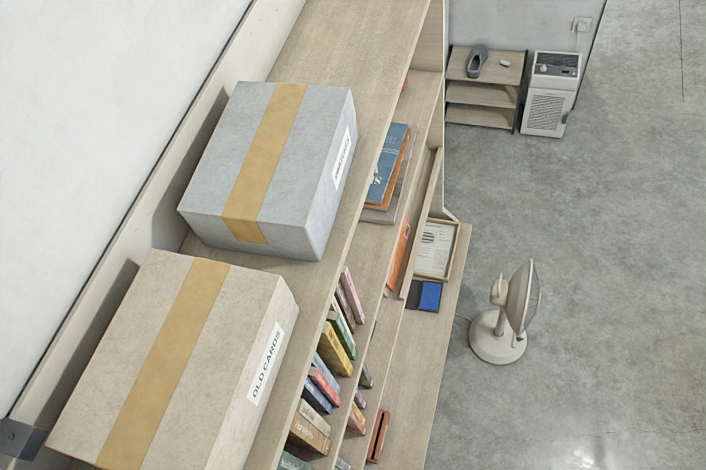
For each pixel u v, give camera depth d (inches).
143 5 24.27
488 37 115.20
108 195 24.15
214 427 19.95
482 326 98.20
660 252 102.96
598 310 98.66
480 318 99.41
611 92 126.56
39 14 19.24
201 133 29.72
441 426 91.85
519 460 87.17
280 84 29.78
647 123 120.05
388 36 36.59
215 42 30.36
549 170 117.21
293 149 26.99
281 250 27.17
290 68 36.34
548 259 105.75
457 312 102.64
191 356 21.66
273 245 26.84
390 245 41.96
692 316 95.47
